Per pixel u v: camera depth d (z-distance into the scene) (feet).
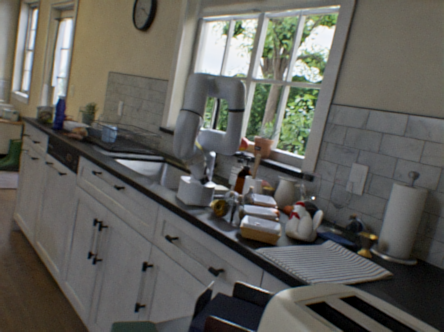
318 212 4.443
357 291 1.601
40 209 9.005
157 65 9.411
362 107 5.200
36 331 6.859
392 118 4.888
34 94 17.364
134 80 10.223
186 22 8.579
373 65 5.150
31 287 8.190
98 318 6.371
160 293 5.022
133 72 10.342
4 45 20.263
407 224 4.230
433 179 4.488
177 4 8.867
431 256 4.461
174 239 4.716
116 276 5.985
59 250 7.962
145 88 9.754
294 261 3.582
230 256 4.014
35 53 17.578
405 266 4.171
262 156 6.608
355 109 5.277
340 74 5.517
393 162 4.846
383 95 5.021
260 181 5.628
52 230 8.362
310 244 4.251
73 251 7.378
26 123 10.321
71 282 7.354
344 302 1.467
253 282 3.745
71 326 7.175
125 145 8.207
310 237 4.277
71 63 13.980
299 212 4.342
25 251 9.723
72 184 7.577
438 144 4.469
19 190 10.485
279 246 3.975
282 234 4.404
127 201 5.875
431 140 4.528
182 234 4.729
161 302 4.991
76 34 13.737
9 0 19.949
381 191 4.939
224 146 4.720
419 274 4.006
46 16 16.583
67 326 7.153
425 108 4.624
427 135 4.565
